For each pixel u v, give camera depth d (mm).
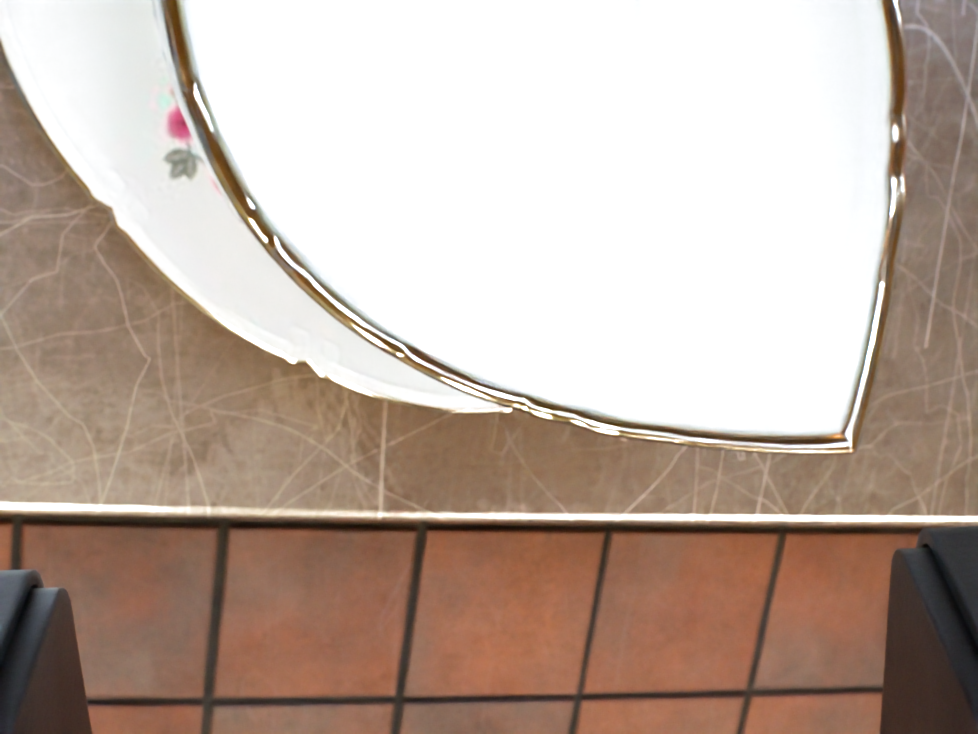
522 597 1537
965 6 457
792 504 494
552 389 351
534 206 403
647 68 402
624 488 478
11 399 426
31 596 127
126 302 425
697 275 387
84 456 435
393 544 1487
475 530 1504
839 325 360
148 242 403
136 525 1424
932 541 127
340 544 1475
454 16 392
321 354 423
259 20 377
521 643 1552
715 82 393
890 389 490
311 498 455
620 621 1572
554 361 366
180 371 435
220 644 1476
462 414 458
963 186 475
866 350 352
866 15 344
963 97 466
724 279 384
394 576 1498
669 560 1564
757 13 382
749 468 486
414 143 397
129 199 399
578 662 1574
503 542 1514
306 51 384
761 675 1632
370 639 1512
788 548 1593
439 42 394
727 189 389
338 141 389
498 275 389
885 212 348
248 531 1449
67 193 413
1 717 113
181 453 442
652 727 1619
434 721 1555
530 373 356
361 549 1481
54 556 1412
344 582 1487
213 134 311
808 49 369
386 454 456
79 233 417
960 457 504
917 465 501
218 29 367
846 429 354
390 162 395
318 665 1507
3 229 412
